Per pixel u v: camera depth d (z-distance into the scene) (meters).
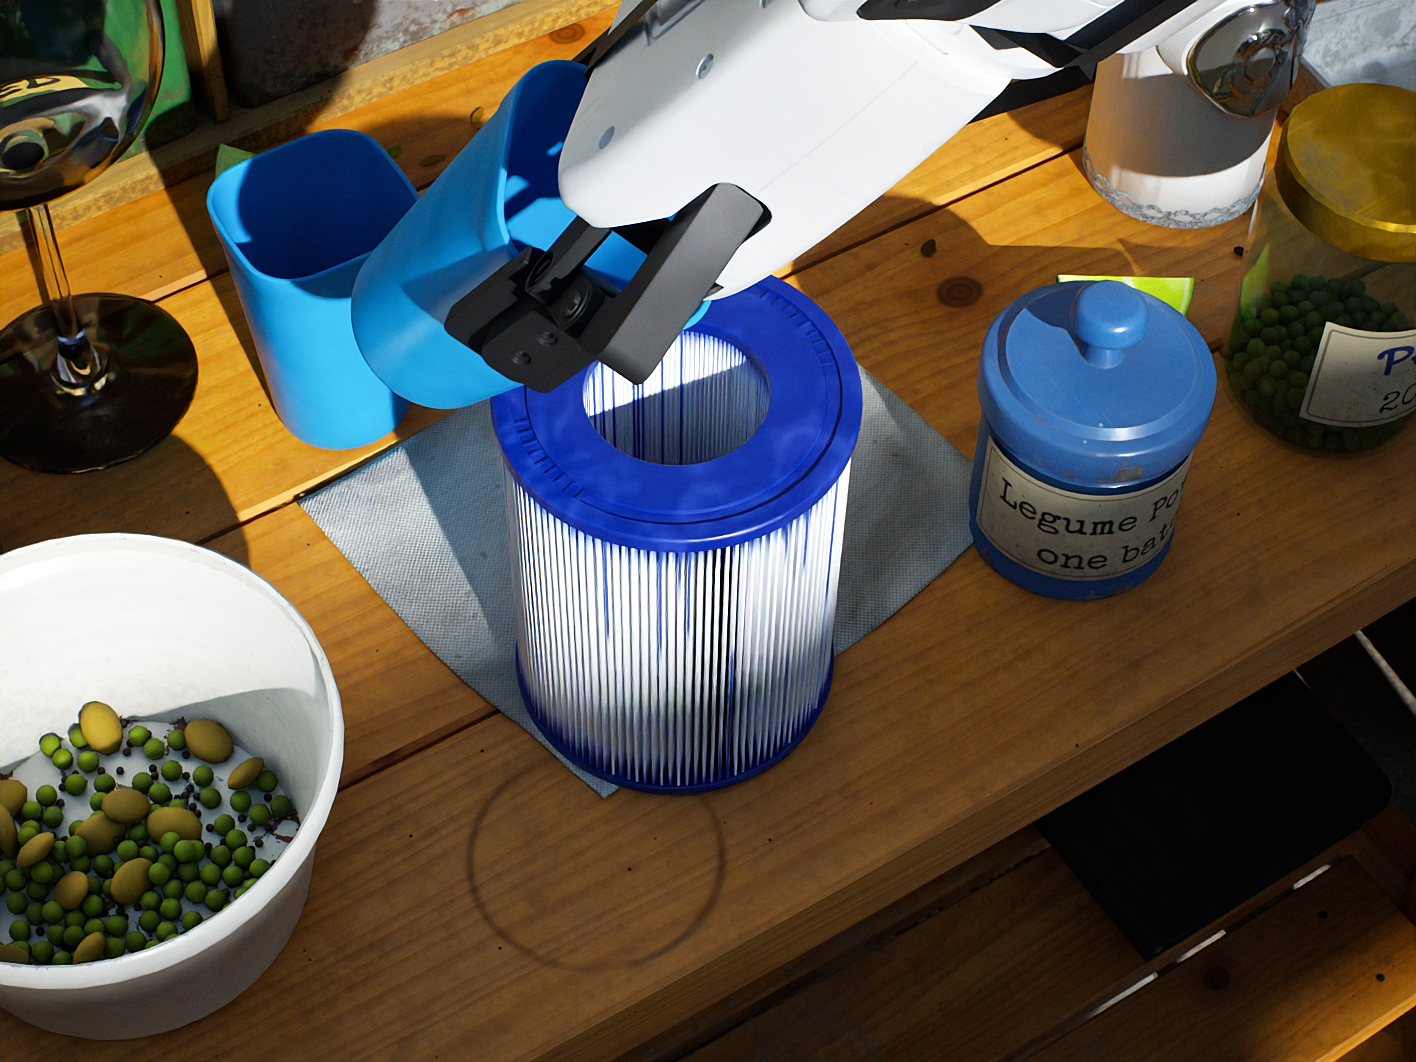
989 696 0.782
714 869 0.740
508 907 0.730
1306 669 1.839
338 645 0.790
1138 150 0.898
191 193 0.921
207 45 0.897
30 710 0.744
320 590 0.804
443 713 0.774
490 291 0.557
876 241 0.912
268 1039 0.699
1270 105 0.874
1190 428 0.751
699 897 0.733
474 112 0.952
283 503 0.830
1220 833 1.460
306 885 0.708
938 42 0.459
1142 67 0.870
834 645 0.791
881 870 0.746
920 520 0.823
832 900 0.741
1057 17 0.432
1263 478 0.842
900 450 0.845
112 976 0.629
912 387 0.866
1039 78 0.497
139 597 0.729
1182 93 0.868
